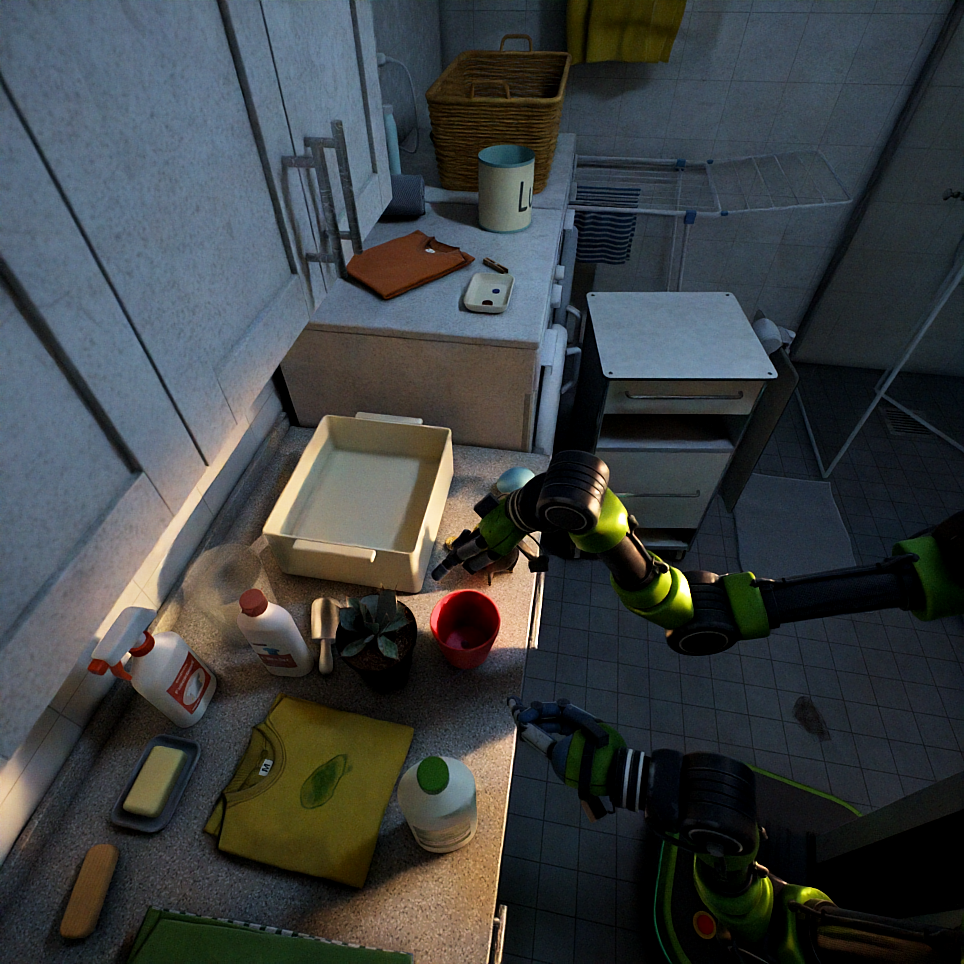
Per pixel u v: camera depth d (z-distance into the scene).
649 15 1.839
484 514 0.735
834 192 2.323
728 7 1.965
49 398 0.335
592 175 2.223
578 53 1.968
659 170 2.381
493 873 0.725
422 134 1.827
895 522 2.214
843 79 2.052
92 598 0.378
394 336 1.081
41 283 0.313
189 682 0.816
